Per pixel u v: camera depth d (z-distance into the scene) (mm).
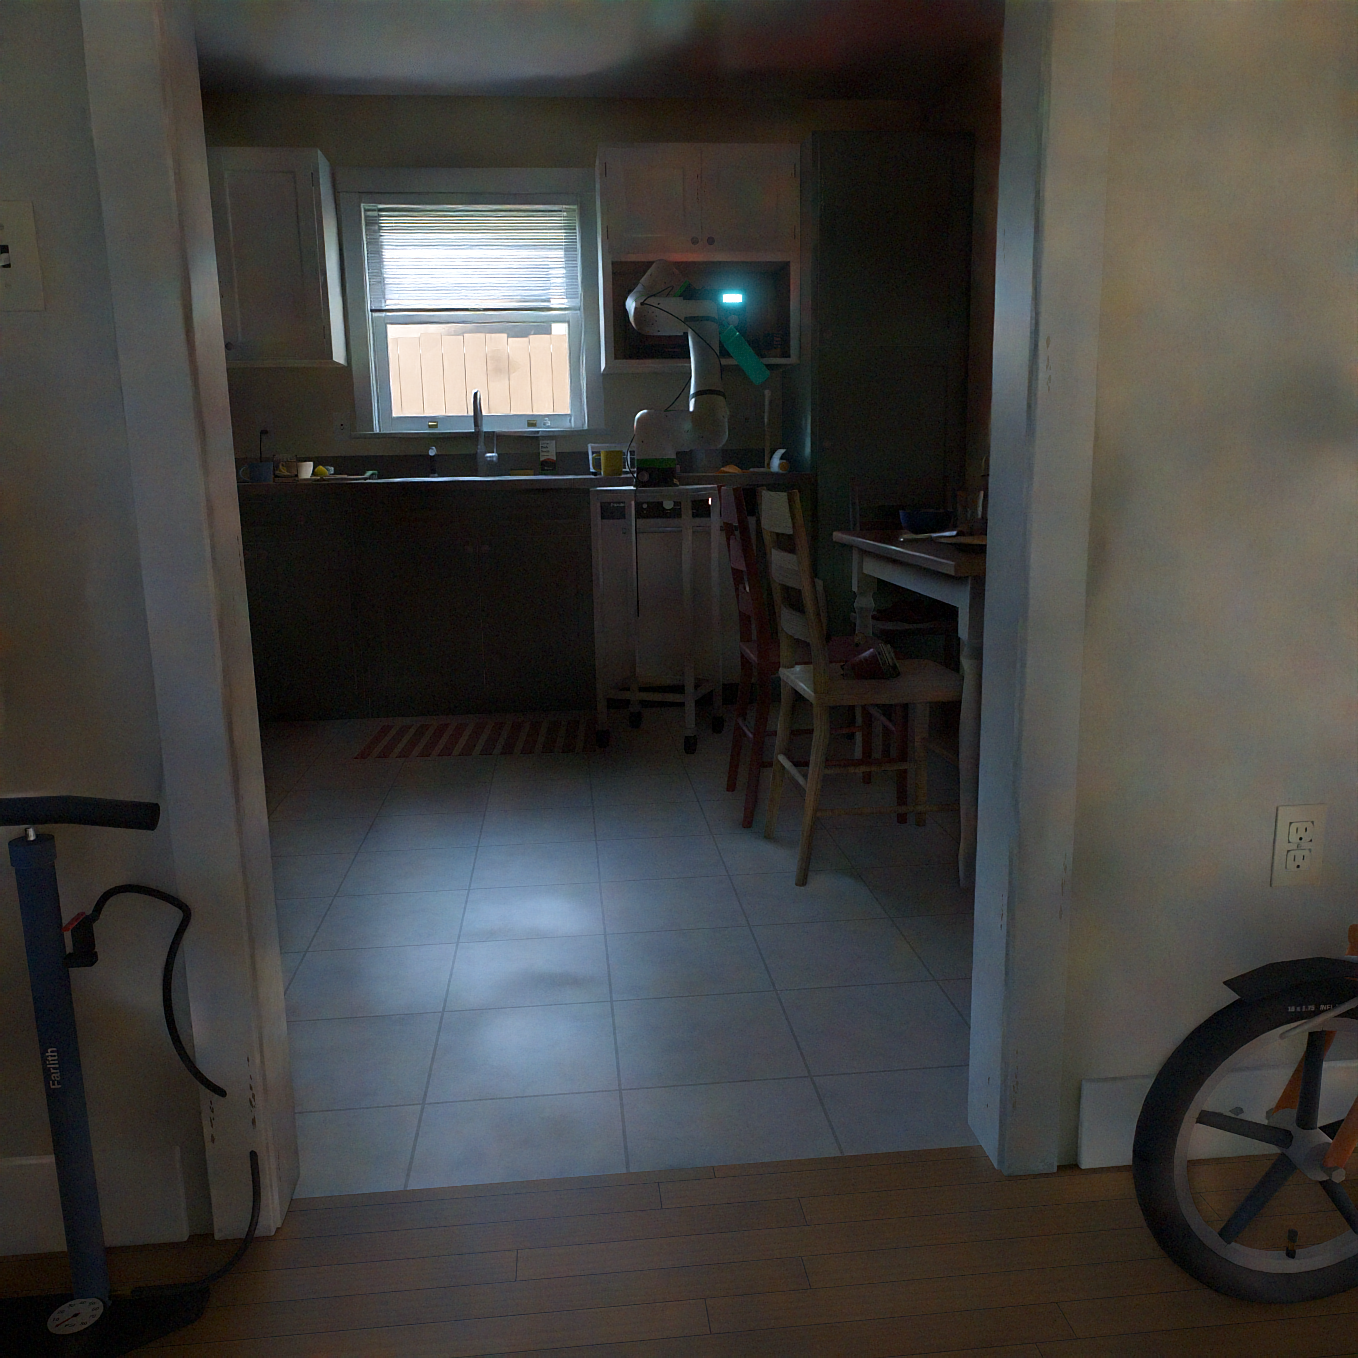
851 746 3921
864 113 4714
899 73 4384
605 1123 1718
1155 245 1366
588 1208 1523
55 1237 1452
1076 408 1377
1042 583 1415
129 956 1407
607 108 4612
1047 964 1516
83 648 1332
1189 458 1421
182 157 1259
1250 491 1437
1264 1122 1599
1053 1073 1548
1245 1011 1245
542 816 3212
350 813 3273
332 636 4319
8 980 1398
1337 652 1490
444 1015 2064
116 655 1337
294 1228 1494
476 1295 1368
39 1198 1440
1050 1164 1575
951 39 4036
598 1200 1539
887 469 4402
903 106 4724
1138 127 1338
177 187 1248
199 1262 1434
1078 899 1521
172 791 1357
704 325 3863
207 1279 1366
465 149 4588
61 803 1214
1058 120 1311
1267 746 1506
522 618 4371
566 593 4369
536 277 4707
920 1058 1886
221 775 1359
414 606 4321
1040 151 1332
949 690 2588
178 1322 1319
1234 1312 1318
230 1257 1442
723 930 2412
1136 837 1512
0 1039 1411
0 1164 1427
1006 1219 1485
